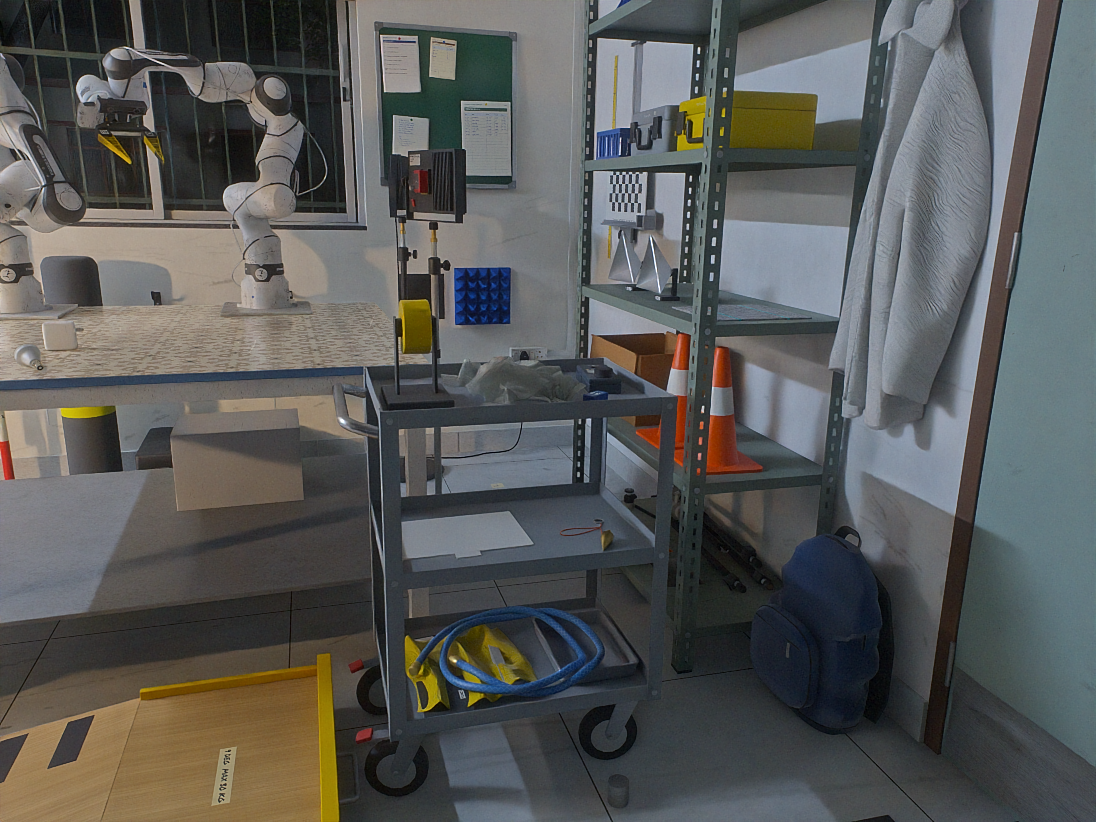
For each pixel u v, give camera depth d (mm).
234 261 3429
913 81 1656
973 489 1683
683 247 2788
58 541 2272
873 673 1853
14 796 1569
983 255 1631
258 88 2606
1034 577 1562
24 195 2222
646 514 2836
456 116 3512
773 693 1964
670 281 3017
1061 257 1471
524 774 1740
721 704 1990
